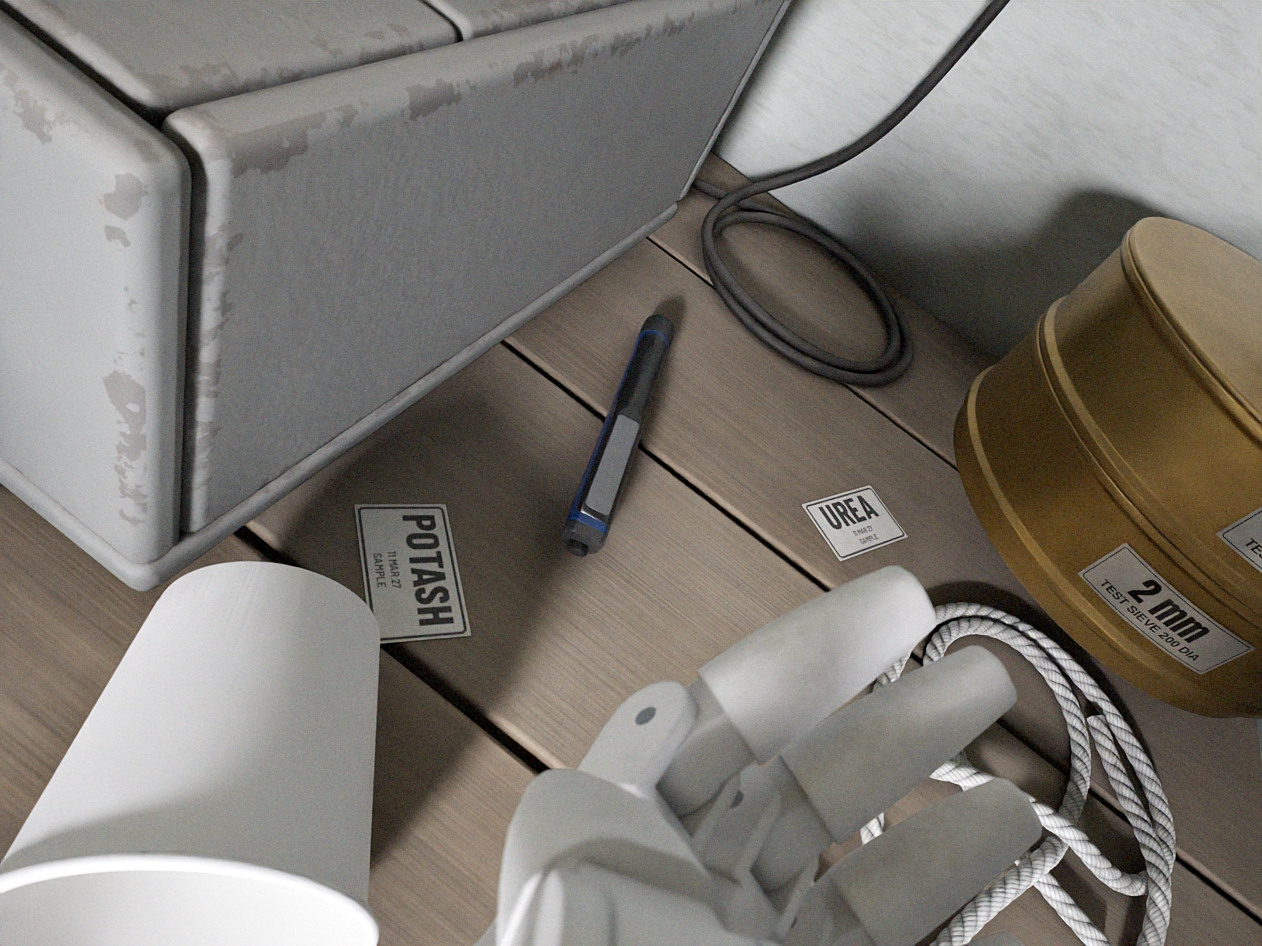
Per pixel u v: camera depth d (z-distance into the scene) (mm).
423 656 273
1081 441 324
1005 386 376
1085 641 344
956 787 336
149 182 136
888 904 110
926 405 514
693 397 419
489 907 236
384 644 277
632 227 417
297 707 183
